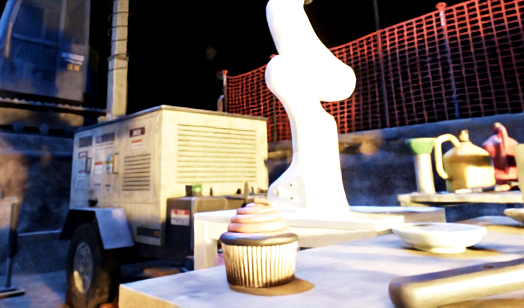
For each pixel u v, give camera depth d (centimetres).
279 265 32.2
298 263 40.8
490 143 189.2
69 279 318.4
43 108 600.0
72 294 310.6
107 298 290.9
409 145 165.3
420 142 161.7
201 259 98.4
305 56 107.5
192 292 30.8
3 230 469.9
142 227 289.1
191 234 251.8
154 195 281.0
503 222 72.7
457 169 166.6
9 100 559.0
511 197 134.2
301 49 113.3
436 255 43.3
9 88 567.6
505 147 180.3
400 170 367.5
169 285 33.2
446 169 171.9
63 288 377.3
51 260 462.6
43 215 505.2
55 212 518.2
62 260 471.1
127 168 314.2
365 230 74.2
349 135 410.4
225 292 30.6
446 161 171.6
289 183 101.6
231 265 32.8
